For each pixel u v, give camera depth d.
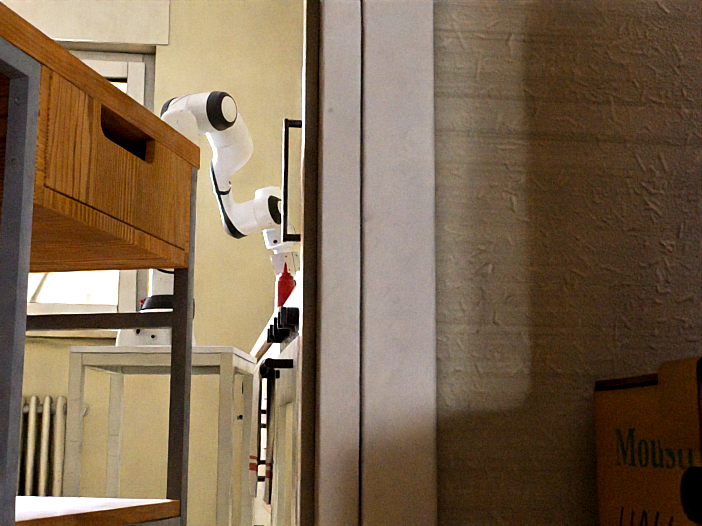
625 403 0.719
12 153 1.101
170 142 1.476
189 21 4.509
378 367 0.792
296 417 1.923
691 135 0.870
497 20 0.866
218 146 2.970
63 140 1.172
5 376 1.060
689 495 0.720
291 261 3.202
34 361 4.198
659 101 0.872
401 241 0.811
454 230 0.832
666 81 0.875
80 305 4.333
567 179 0.851
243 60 4.509
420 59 0.837
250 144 3.000
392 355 0.795
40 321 1.567
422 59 0.837
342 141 0.818
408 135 0.825
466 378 0.814
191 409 4.242
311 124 0.846
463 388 0.812
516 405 0.815
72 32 4.429
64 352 4.218
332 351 0.790
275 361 2.008
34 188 1.115
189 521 4.170
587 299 0.836
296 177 4.453
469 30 0.861
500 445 0.808
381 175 0.817
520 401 0.816
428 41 0.841
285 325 2.069
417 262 0.810
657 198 0.857
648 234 0.851
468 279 0.827
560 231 0.843
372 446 0.782
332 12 0.835
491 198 0.840
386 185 0.817
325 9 0.834
